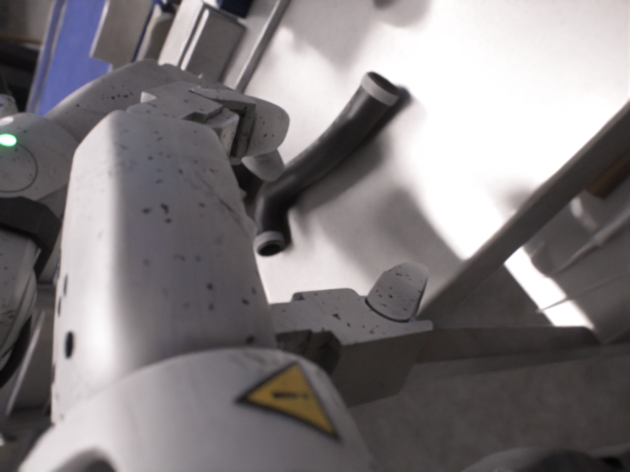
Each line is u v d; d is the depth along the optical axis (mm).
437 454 1266
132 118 121
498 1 268
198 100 165
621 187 730
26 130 212
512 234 259
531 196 242
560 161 232
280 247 398
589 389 1005
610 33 221
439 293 279
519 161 248
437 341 493
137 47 749
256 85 463
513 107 254
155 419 65
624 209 702
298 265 382
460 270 269
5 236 185
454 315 1272
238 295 95
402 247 302
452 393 1251
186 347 83
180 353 82
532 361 622
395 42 326
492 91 265
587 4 230
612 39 220
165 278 89
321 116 379
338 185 355
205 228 99
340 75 367
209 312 89
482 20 274
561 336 668
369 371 131
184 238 95
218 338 86
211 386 70
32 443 2800
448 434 1247
